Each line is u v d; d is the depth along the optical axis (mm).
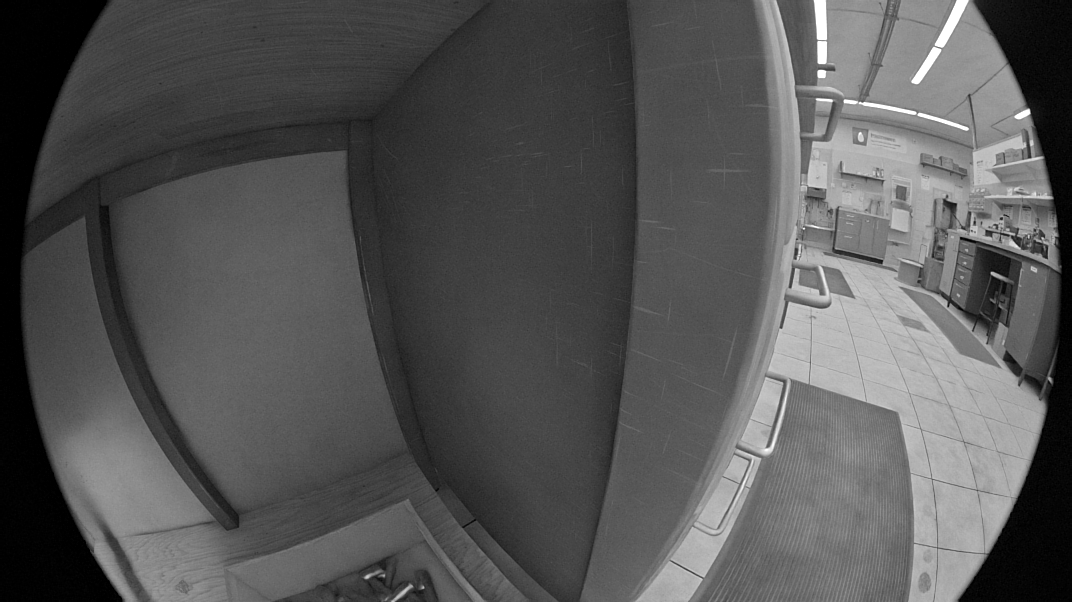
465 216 226
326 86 235
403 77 266
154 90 68
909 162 2497
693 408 79
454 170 225
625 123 113
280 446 423
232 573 145
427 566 347
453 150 220
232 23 74
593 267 146
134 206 169
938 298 1539
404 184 319
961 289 1010
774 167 51
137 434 170
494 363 244
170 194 224
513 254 191
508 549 401
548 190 156
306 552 245
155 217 209
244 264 352
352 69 216
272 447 410
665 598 355
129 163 123
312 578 245
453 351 308
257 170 334
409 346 453
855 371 911
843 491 432
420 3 140
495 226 199
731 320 67
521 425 237
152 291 221
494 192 192
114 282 139
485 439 308
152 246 213
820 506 428
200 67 91
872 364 917
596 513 190
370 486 500
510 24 143
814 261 3245
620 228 129
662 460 91
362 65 214
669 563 432
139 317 201
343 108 317
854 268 2889
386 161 362
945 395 487
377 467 555
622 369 146
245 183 325
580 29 112
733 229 62
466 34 176
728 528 478
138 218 180
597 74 115
